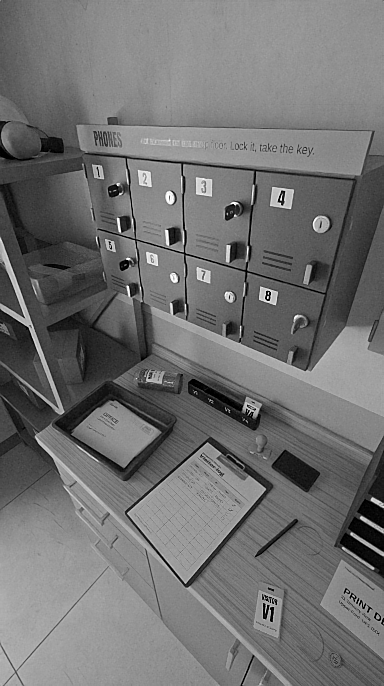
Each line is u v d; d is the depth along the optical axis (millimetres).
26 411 1663
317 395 922
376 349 670
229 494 850
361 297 716
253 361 1020
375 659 597
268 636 625
